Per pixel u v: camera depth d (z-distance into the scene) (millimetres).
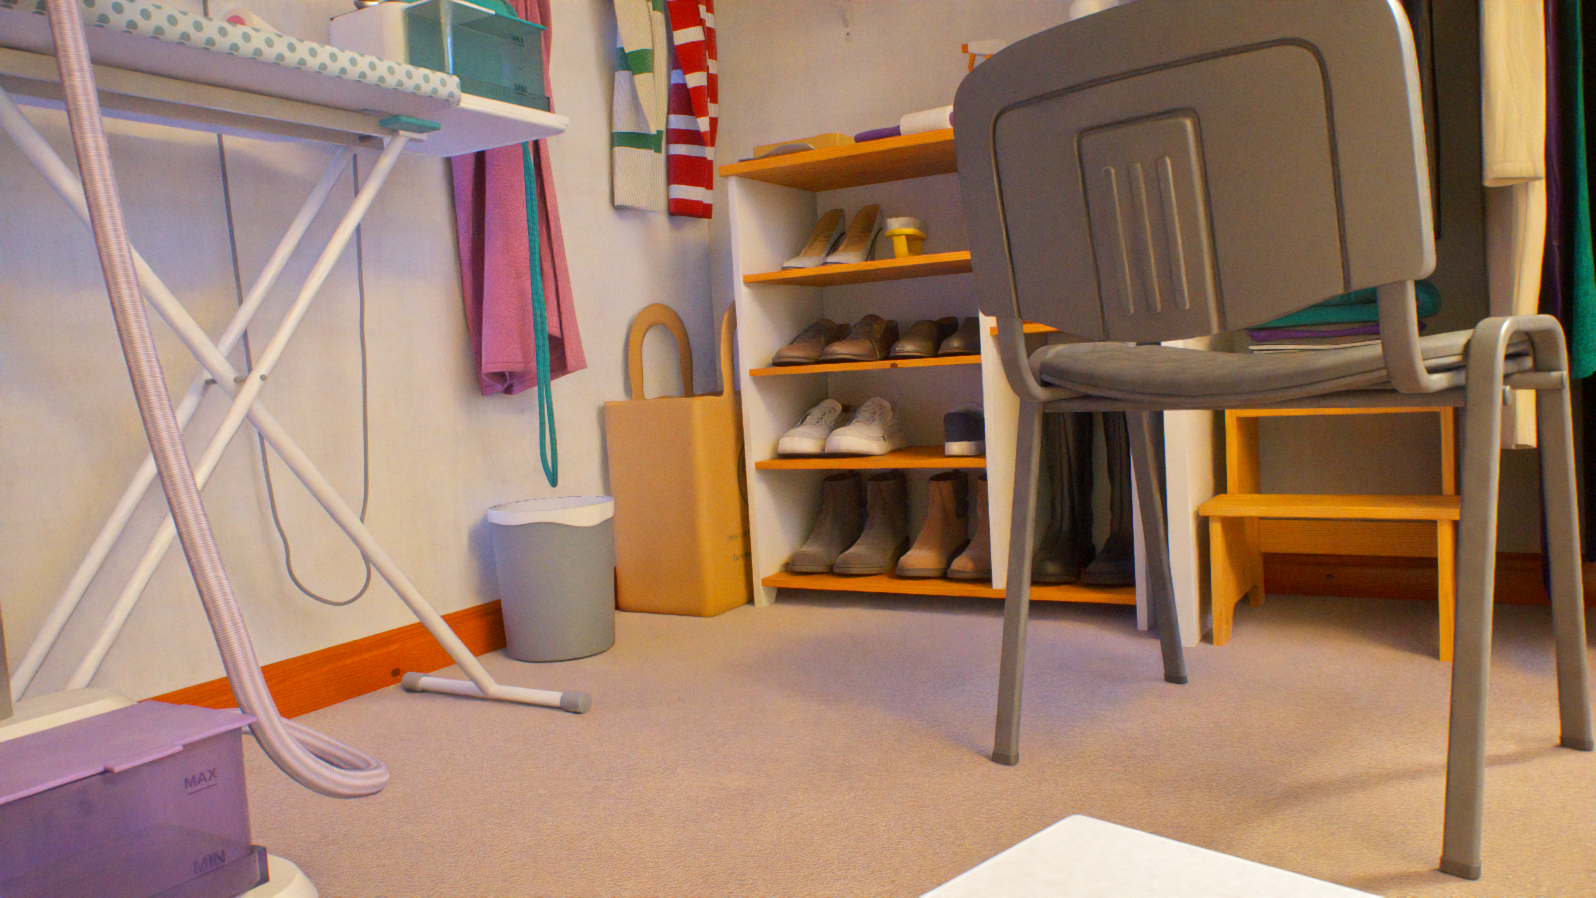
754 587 2403
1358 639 1861
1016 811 1252
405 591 1658
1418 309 1803
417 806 1373
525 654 2040
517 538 2012
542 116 1732
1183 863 650
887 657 1936
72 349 1522
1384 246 1007
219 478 1702
